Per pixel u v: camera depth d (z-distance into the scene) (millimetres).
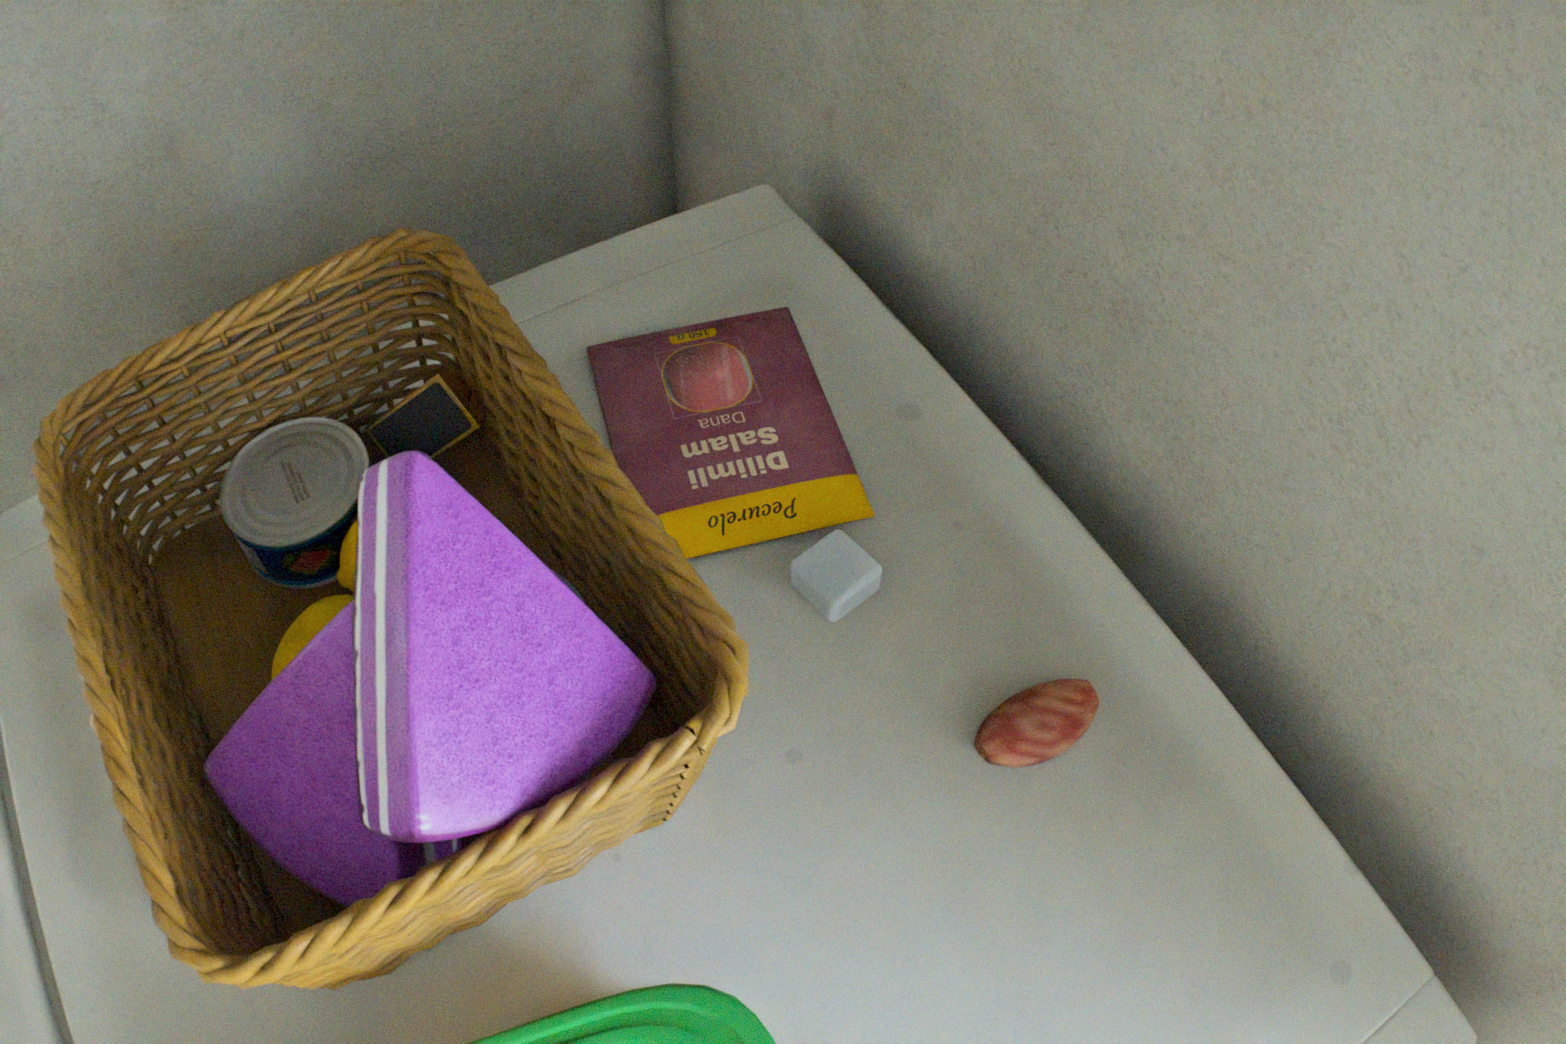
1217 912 489
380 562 403
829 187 806
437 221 965
